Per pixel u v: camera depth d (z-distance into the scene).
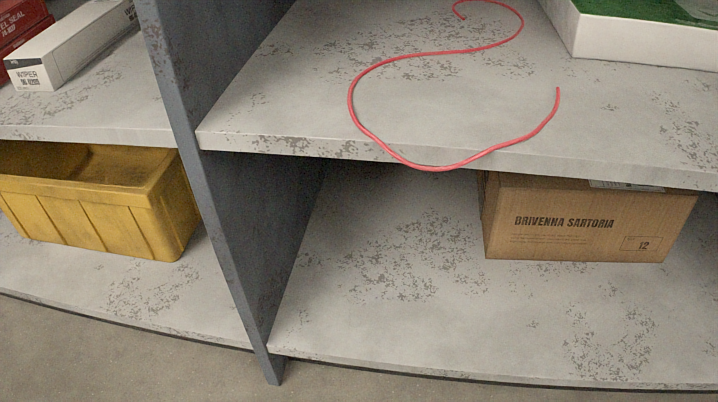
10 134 0.451
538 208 0.648
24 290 0.718
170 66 0.356
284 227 0.682
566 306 0.656
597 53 0.467
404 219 0.805
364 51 0.499
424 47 0.500
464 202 0.828
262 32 0.529
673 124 0.382
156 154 0.959
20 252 0.784
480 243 0.756
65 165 0.927
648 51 0.454
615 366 0.577
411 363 0.609
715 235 0.730
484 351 0.614
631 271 0.691
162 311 0.685
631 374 0.565
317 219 0.815
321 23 0.564
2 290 0.733
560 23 0.509
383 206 0.831
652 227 0.647
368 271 0.727
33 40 0.502
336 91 0.438
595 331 0.620
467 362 0.604
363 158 0.391
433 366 0.603
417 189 0.858
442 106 0.411
